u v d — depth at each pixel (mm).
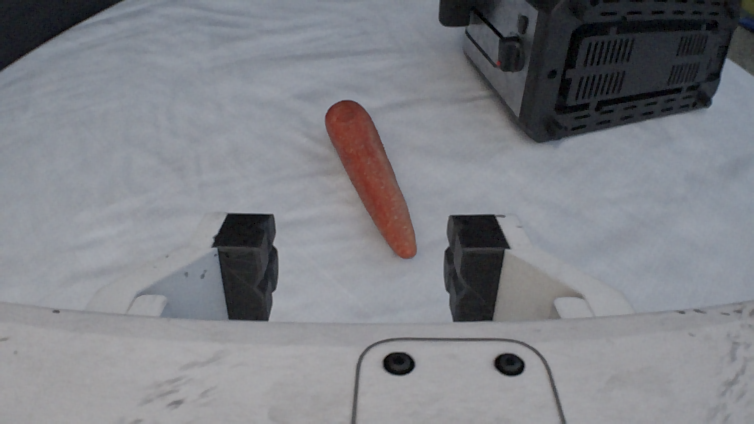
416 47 556
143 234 388
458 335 60
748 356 52
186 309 89
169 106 494
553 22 356
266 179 426
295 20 599
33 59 580
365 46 557
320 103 491
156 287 82
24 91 531
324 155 444
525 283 91
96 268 367
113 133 469
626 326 60
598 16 363
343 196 413
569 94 411
